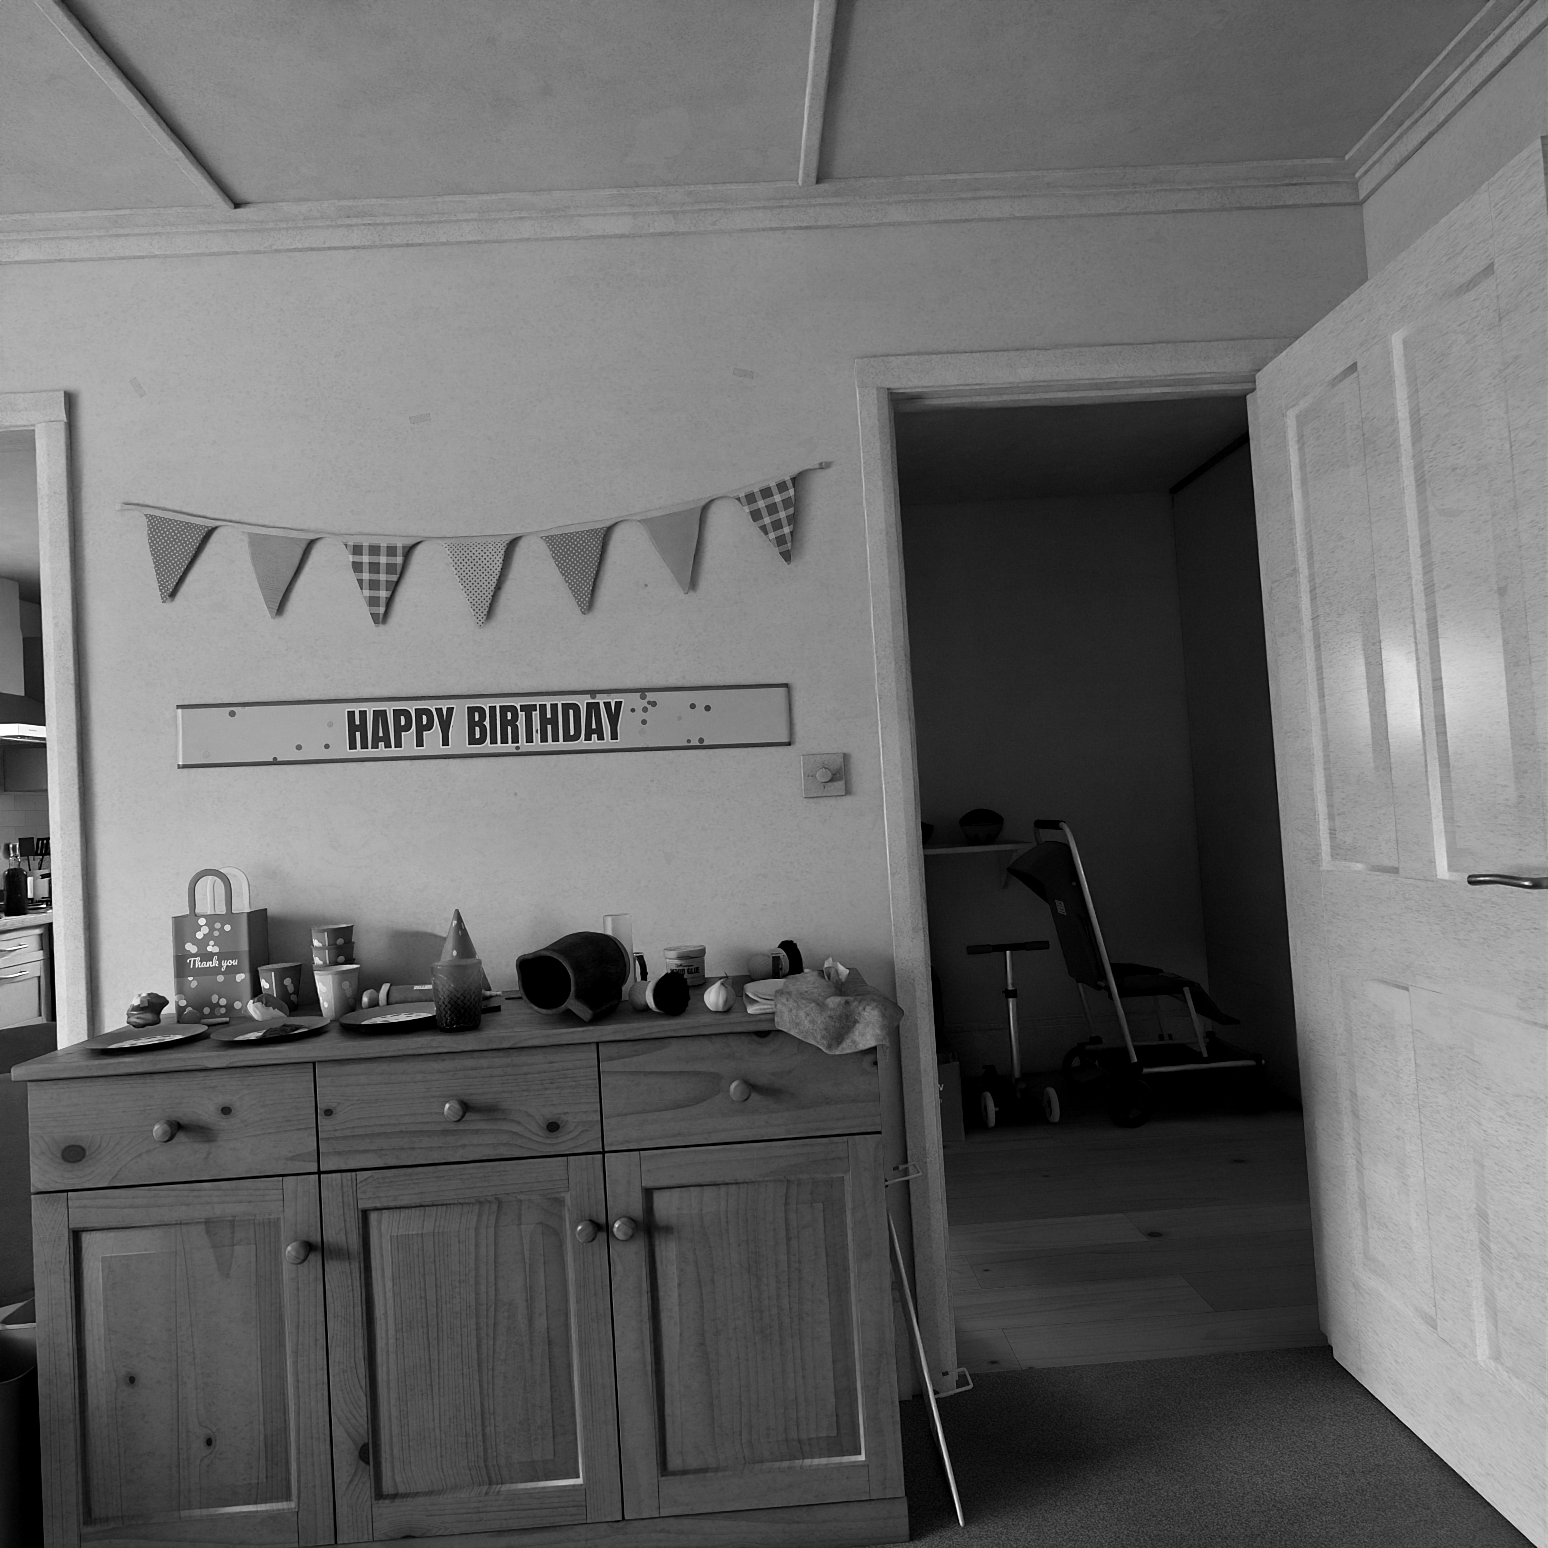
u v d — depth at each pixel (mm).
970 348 2189
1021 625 4521
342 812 2114
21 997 4230
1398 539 1764
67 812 2081
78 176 1965
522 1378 1671
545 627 2141
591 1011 1699
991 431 3666
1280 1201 2943
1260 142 2086
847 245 2190
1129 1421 1972
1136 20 1731
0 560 4518
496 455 2151
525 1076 1688
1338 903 2008
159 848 2101
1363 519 1872
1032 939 4471
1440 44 1834
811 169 2055
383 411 2148
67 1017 2066
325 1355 1662
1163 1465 1839
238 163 1956
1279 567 2148
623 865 2127
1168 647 4537
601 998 1784
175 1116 1670
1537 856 1510
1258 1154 3317
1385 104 1991
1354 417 1879
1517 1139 1576
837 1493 1678
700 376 2170
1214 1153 3350
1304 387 2018
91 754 2104
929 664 4503
